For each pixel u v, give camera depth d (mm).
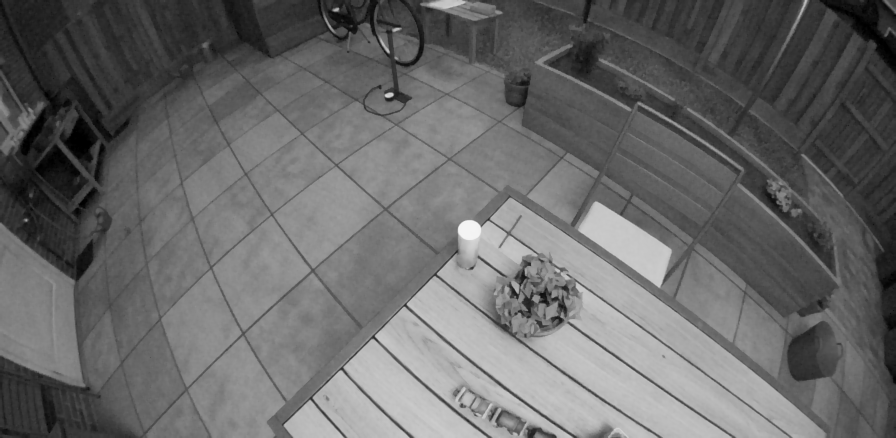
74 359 772
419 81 2348
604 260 674
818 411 786
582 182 1769
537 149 1914
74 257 1250
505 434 465
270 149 1902
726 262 1432
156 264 1344
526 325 453
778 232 1058
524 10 3530
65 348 729
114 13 1521
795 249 999
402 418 479
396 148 1891
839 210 1785
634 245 962
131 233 1457
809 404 841
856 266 1359
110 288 1189
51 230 1002
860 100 1212
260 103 2253
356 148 1892
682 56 2948
